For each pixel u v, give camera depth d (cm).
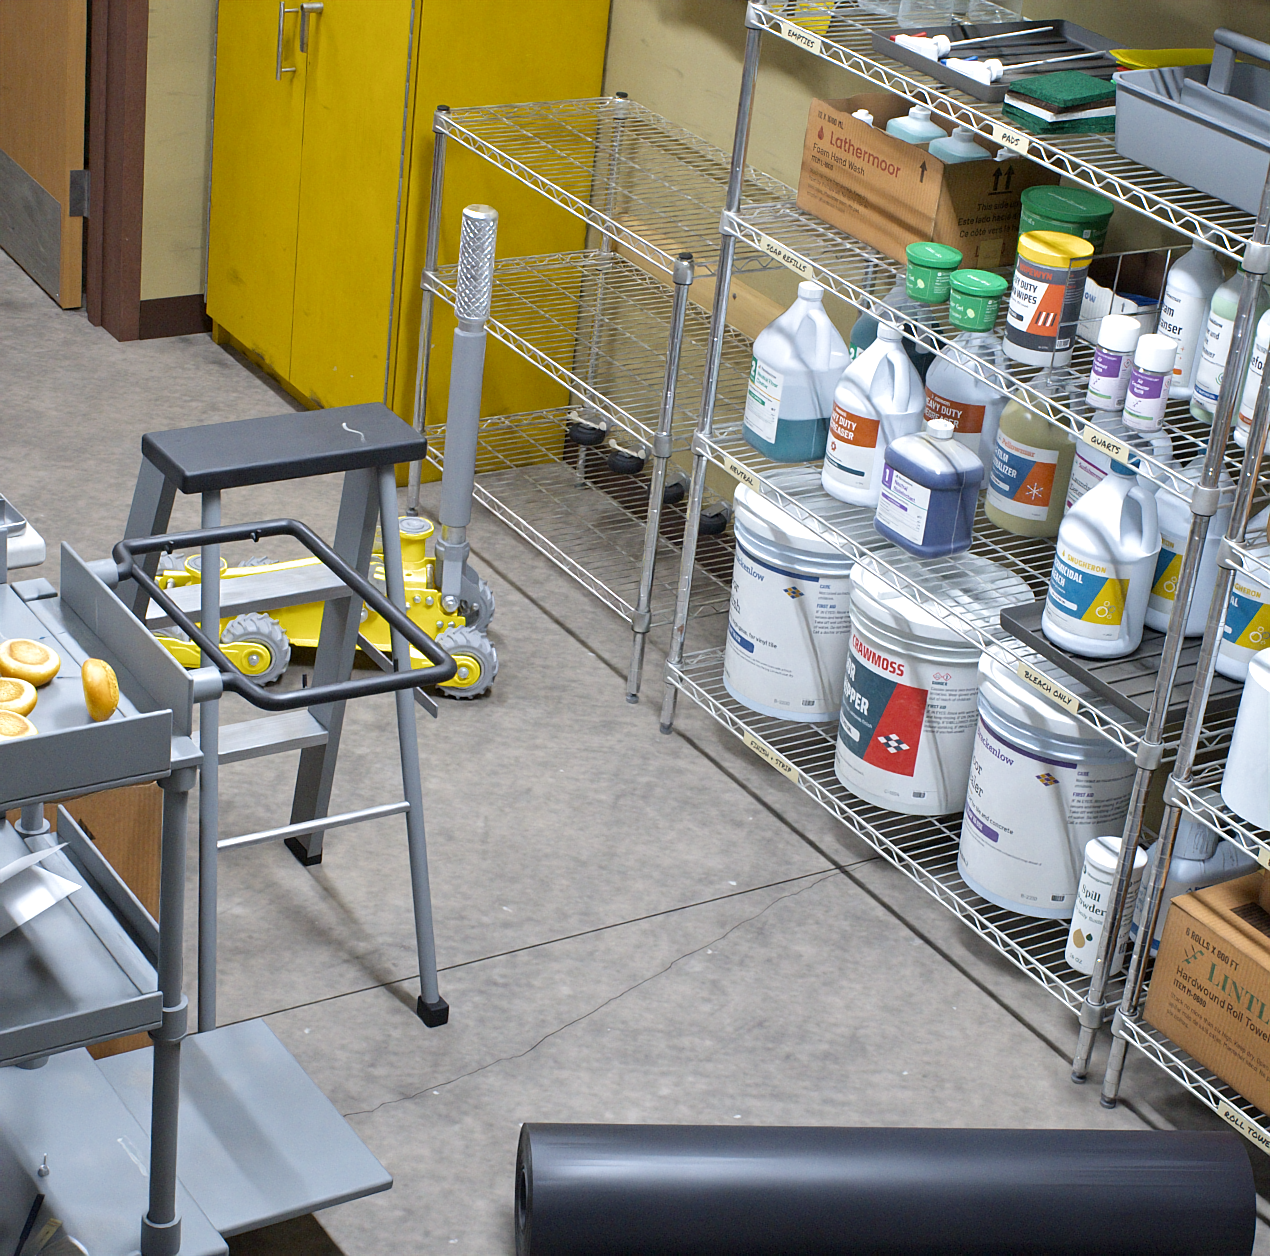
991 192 450.6
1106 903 424.3
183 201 650.9
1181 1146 383.6
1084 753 428.8
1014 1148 379.2
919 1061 431.1
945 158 473.5
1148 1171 379.4
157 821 392.2
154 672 321.0
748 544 485.2
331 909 451.4
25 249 687.6
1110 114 408.1
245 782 484.1
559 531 590.2
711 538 578.2
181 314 663.4
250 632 508.6
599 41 578.8
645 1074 420.4
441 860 468.3
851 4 461.4
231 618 516.1
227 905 449.1
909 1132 380.5
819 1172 371.9
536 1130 371.6
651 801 493.4
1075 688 436.6
